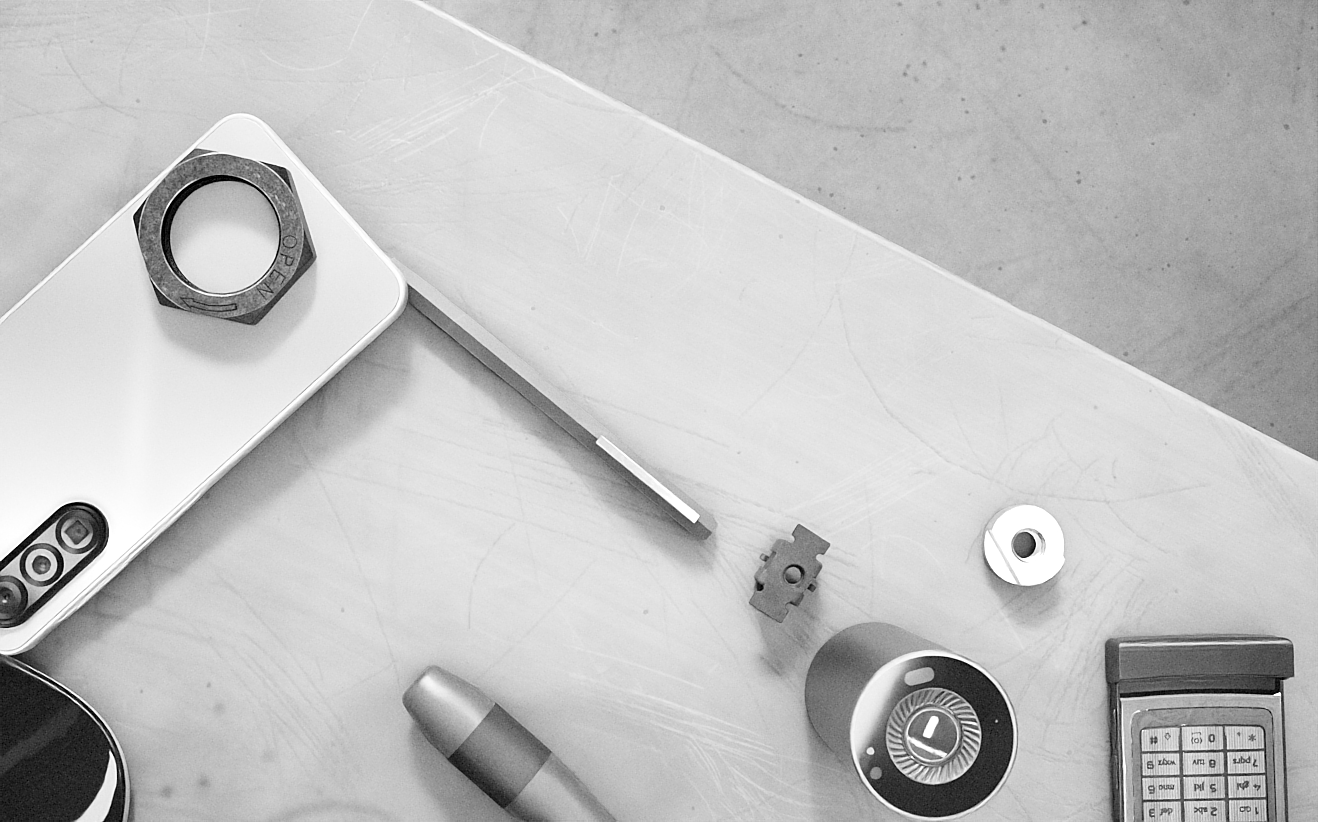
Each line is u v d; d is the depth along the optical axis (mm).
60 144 503
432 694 481
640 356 505
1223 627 505
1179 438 508
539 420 503
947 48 1429
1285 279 1427
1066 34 1433
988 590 504
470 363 503
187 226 489
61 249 502
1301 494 508
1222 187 1430
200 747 495
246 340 488
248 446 488
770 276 507
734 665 501
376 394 502
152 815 493
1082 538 506
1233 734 495
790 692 501
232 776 495
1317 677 505
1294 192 1431
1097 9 1435
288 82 506
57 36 505
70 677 495
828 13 1428
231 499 499
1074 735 502
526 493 502
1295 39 1439
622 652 500
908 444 506
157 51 506
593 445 496
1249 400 1420
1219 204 1429
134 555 490
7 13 505
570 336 504
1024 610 504
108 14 506
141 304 489
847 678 434
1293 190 1431
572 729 498
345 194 505
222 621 497
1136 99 1432
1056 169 1426
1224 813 494
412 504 500
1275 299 1426
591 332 505
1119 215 1426
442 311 495
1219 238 1427
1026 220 1423
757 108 1422
